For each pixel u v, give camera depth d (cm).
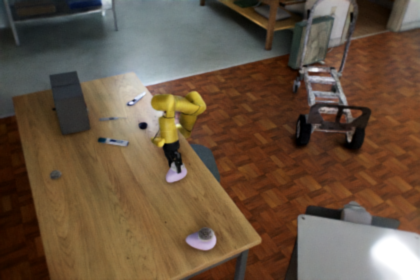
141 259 134.9
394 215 254.0
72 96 181.7
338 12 446.4
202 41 476.3
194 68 416.8
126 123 201.1
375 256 125.2
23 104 213.0
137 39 475.7
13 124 324.3
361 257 124.7
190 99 181.3
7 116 333.1
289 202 260.8
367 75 415.0
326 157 300.6
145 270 131.4
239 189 269.4
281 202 260.5
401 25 516.8
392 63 440.8
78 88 187.8
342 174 285.1
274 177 280.4
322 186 274.2
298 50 403.1
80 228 145.0
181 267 132.7
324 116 347.6
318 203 260.8
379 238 131.1
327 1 428.4
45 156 178.0
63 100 179.9
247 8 503.8
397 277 119.1
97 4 481.7
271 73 412.4
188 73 407.1
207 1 603.1
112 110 210.7
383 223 144.1
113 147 184.7
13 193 260.3
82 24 510.6
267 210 254.4
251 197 263.5
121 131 195.3
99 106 213.6
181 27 511.9
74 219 148.5
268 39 451.1
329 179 280.3
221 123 334.1
